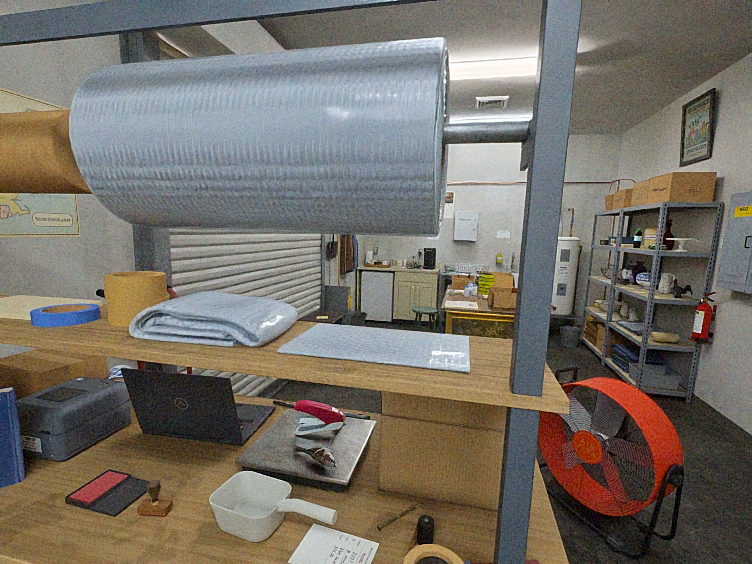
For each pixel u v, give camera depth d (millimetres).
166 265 2144
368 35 2960
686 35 2829
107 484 912
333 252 4874
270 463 955
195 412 1082
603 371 4316
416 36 2955
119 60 1876
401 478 919
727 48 3005
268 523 764
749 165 3004
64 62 1627
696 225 3646
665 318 4090
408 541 787
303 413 1217
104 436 1119
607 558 1814
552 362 4572
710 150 3474
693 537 1956
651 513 2118
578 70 3482
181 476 970
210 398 1050
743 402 2906
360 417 1205
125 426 1200
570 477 2082
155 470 990
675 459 1777
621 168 5544
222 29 2013
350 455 998
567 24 412
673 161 4134
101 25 543
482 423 852
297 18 2748
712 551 1872
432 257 6223
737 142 3156
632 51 3097
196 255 2407
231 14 497
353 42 3078
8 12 1423
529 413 482
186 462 1027
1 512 834
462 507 889
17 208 1490
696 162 3711
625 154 5432
